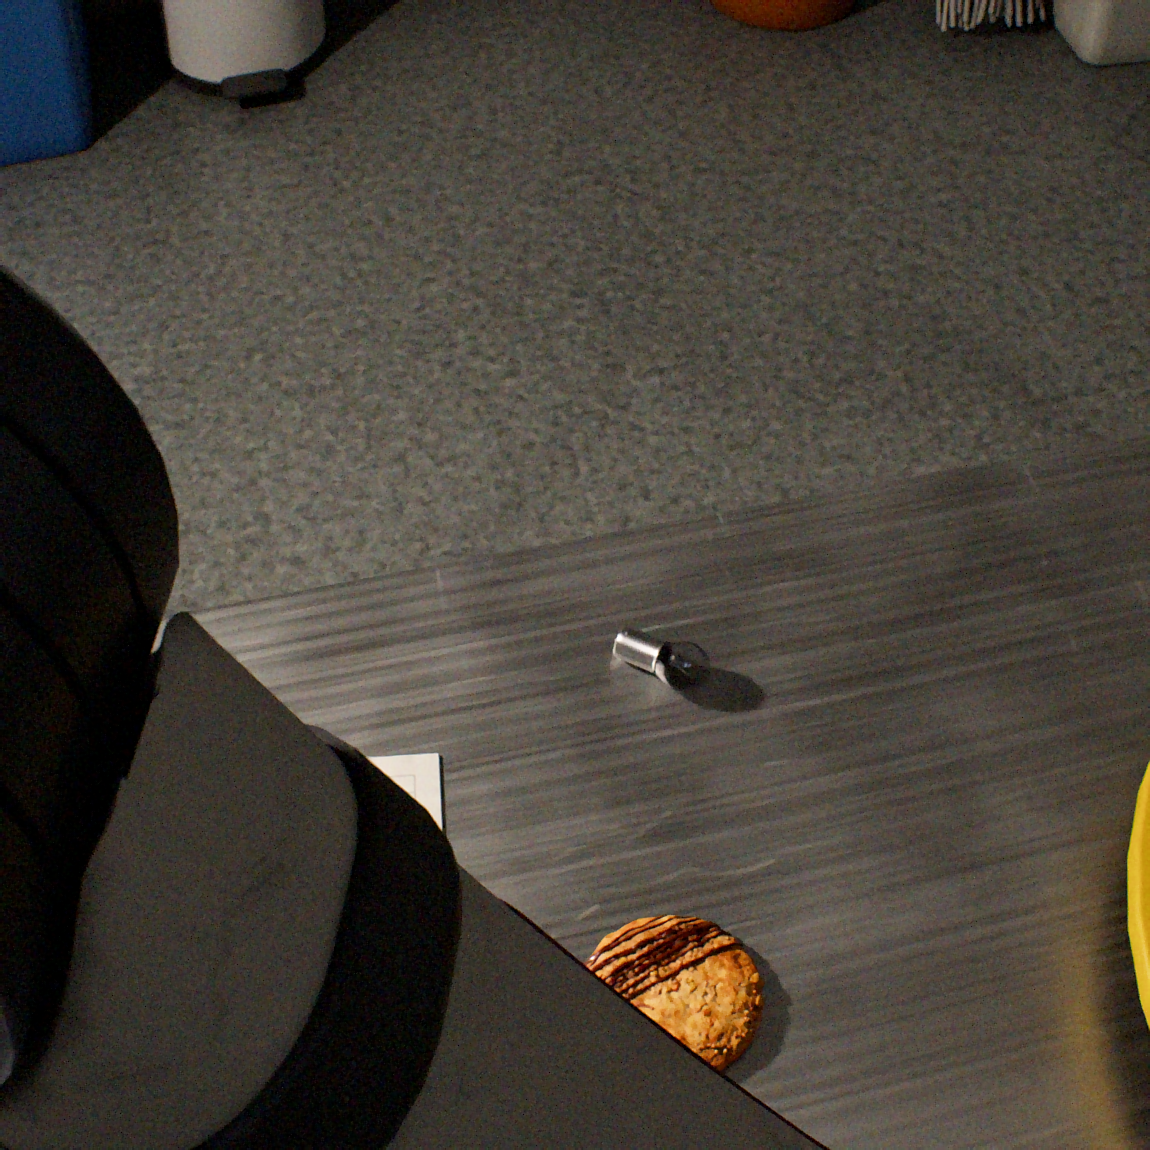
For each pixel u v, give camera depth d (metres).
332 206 2.398
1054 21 2.677
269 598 0.856
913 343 2.230
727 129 2.502
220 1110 0.156
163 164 2.463
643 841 0.772
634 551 0.873
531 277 2.304
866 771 0.794
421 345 2.226
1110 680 0.824
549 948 0.200
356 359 2.212
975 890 0.756
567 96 2.551
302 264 2.324
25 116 2.407
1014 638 0.840
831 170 2.446
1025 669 0.828
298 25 2.519
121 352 2.224
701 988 0.713
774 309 2.267
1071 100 2.563
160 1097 0.152
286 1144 0.159
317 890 0.163
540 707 0.816
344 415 2.152
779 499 2.068
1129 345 2.233
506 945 0.188
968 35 2.664
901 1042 0.712
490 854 0.769
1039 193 2.422
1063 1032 0.713
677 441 2.124
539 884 0.759
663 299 2.278
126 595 0.152
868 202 2.403
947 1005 0.722
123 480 0.151
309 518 2.051
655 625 0.845
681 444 2.121
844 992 0.727
